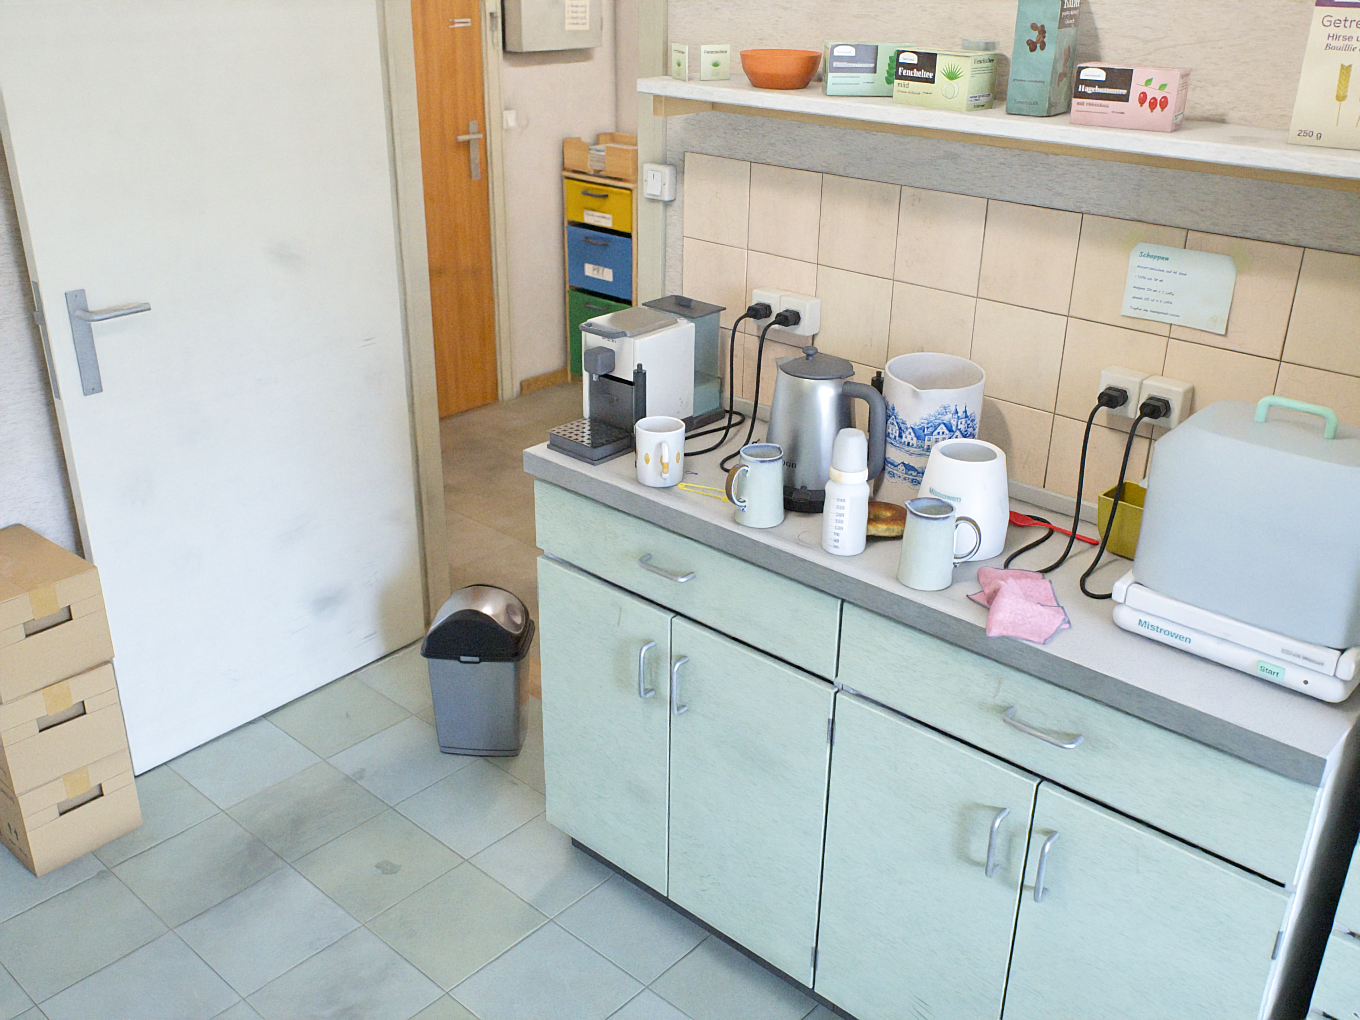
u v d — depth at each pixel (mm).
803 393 1924
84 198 2373
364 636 3209
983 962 1858
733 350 2180
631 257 4854
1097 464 1926
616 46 5002
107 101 2357
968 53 1725
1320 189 1612
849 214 2091
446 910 2444
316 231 2778
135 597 2682
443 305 4736
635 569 2120
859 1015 2076
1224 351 1748
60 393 2443
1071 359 1903
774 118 2109
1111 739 1599
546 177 4932
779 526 1927
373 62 2772
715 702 2085
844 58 1852
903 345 2096
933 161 1966
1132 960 1679
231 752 2902
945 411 1858
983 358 2003
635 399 2074
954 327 2021
